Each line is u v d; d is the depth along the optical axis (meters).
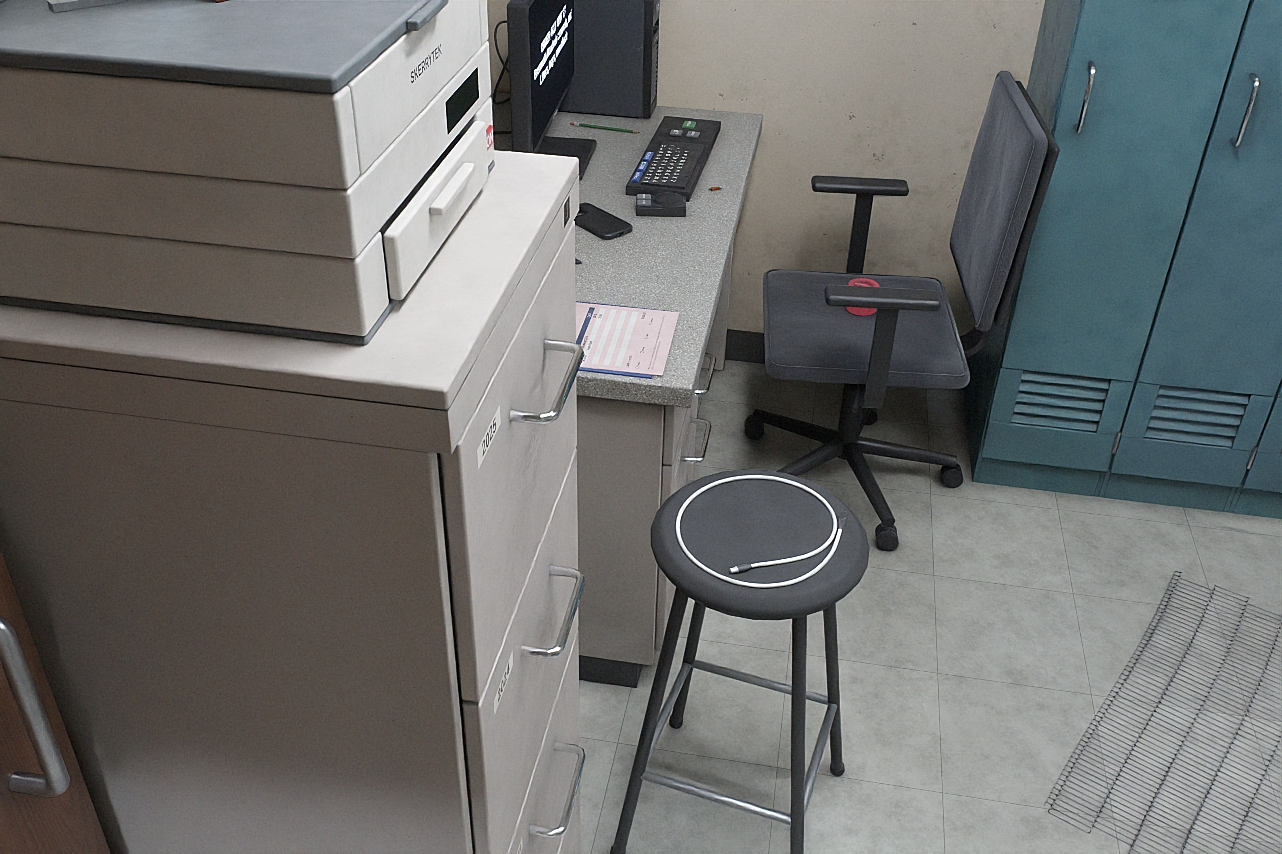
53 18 0.911
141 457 0.984
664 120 2.915
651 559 2.219
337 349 0.935
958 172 3.047
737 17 2.927
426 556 0.991
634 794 2.004
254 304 0.935
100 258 0.936
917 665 2.487
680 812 2.173
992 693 2.428
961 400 3.319
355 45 0.874
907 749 2.304
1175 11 2.306
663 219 2.504
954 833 2.149
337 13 0.939
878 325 2.444
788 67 2.974
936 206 3.107
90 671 1.152
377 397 0.907
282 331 0.945
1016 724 2.362
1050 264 2.634
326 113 0.834
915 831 2.151
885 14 2.864
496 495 1.082
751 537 1.788
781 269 2.957
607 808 2.176
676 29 2.969
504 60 3.089
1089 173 2.508
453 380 0.907
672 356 2.053
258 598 1.054
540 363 1.198
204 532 1.020
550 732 1.502
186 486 0.993
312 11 0.941
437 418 0.909
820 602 1.693
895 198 3.114
